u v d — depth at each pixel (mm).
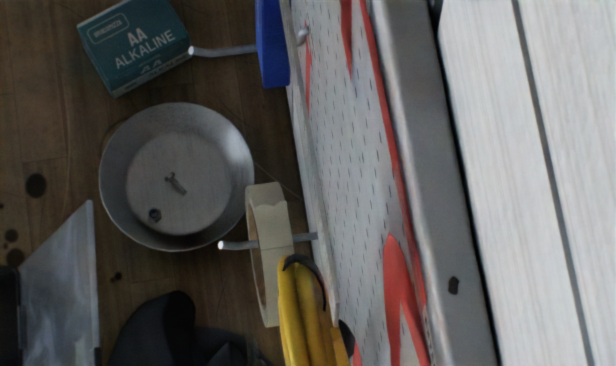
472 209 645
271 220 1246
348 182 979
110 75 1609
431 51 666
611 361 439
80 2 1692
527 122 507
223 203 1617
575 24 423
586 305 460
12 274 1585
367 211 879
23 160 1641
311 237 1264
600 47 401
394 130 692
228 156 1626
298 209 1629
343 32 857
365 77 782
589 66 415
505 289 594
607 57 395
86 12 1689
